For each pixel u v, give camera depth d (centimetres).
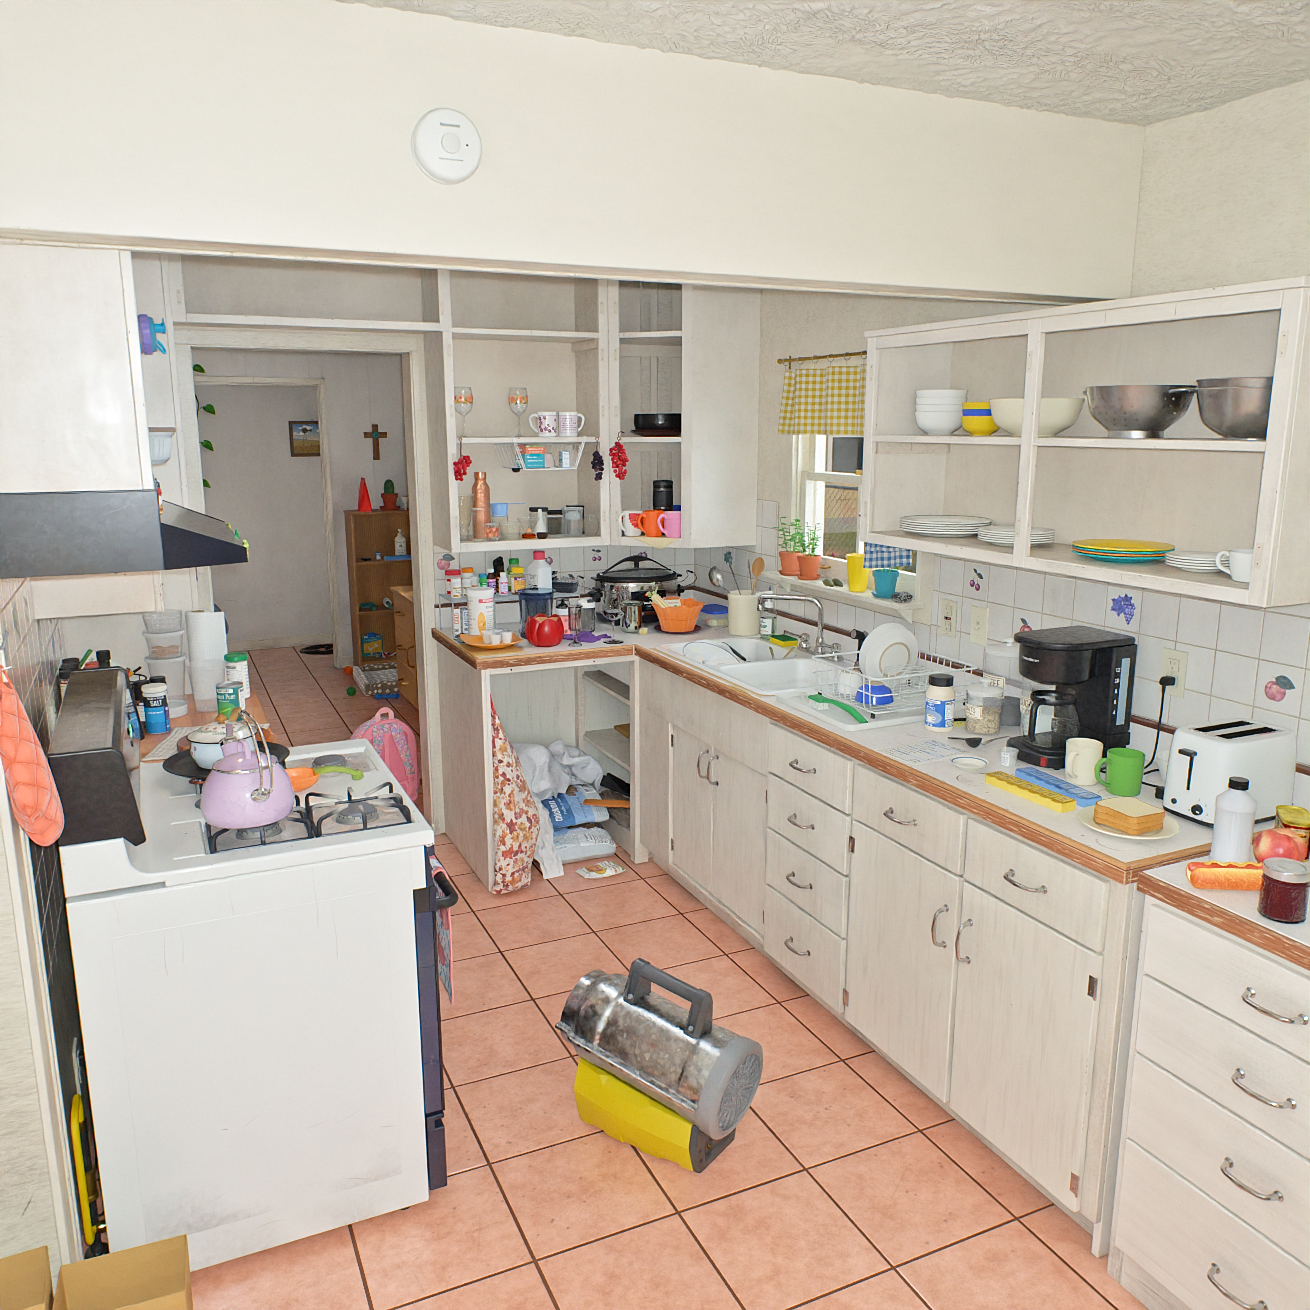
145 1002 209.9
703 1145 257.0
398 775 503.9
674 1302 220.5
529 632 411.4
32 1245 200.5
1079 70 219.6
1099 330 279.2
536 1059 304.6
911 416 328.6
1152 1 184.1
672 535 437.1
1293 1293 186.2
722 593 478.3
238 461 824.4
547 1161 262.5
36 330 184.7
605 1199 249.7
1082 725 277.1
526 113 199.4
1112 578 245.1
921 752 281.1
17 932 189.3
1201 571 239.0
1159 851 216.5
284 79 181.6
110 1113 211.2
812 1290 223.5
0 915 187.6
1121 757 245.9
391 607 771.5
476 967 356.1
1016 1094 244.6
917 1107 283.1
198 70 176.1
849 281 235.1
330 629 877.7
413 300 424.8
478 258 200.9
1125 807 226.8
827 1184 254.6
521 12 188.9
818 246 230.2
